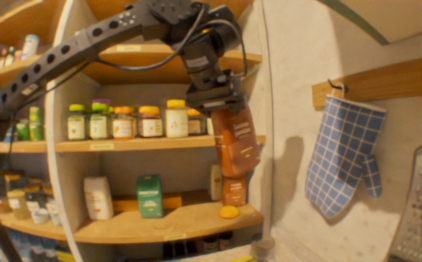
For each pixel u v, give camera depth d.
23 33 0.414
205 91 0.271
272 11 0.519
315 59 0.375
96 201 0.507
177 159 0.863
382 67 0.199
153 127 0.491
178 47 0.207
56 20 0.460
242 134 0.347
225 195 0.647
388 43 0.175
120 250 0.772
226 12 0.235
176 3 0.203
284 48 0.490
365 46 0.234
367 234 0.228
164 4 0.197
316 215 0.381
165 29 0.232
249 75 0.662
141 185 0.557
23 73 0.140
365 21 0.146
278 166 0.562
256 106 0.622
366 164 0.218
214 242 0.805
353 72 0.275
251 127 0.365
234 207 0.603
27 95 0.159
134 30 0.210
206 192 0.842
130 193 0.795
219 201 0.729
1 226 0.121
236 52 0.526
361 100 0.253
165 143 0.471
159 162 0.837
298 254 0.392
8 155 0.148
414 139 0.159
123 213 0.587
